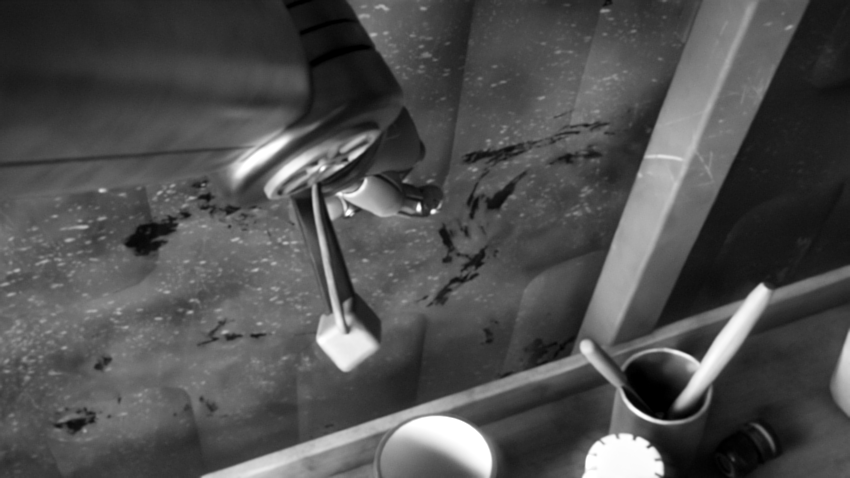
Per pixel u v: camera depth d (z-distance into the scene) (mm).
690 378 927
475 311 977
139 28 278
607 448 852
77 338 794
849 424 978
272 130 370
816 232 1096
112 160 308
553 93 761
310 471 938
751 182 967
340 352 456
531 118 775
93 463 943
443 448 900
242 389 941
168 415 923
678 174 789
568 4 692
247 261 792
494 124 765
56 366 813
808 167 982
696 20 714
